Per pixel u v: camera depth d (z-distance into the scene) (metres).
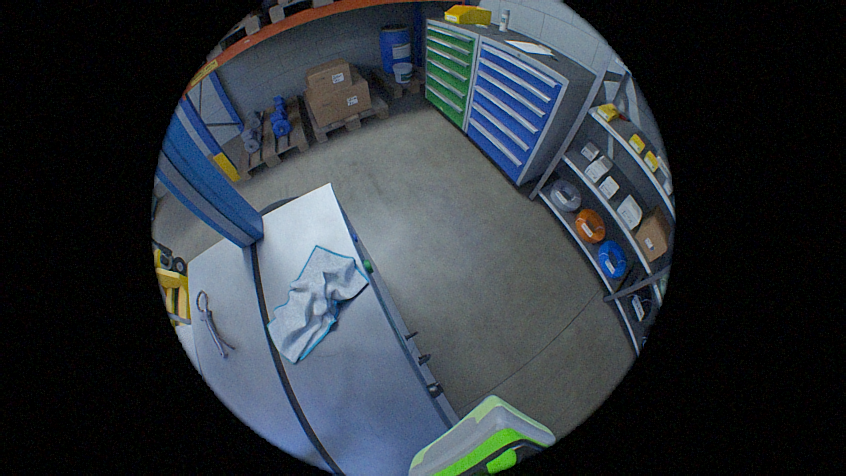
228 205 0.365
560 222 1.451
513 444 0.070
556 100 0.885
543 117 1.023
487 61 1.141
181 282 1.077
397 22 2.168
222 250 0.476
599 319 1.056
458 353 1.063
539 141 1.137
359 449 0.257
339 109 1.827
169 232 1.513
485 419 0.107
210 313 0.378
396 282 1.284
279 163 1.867
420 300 1.225
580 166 1.054
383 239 1.431
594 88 0.699
